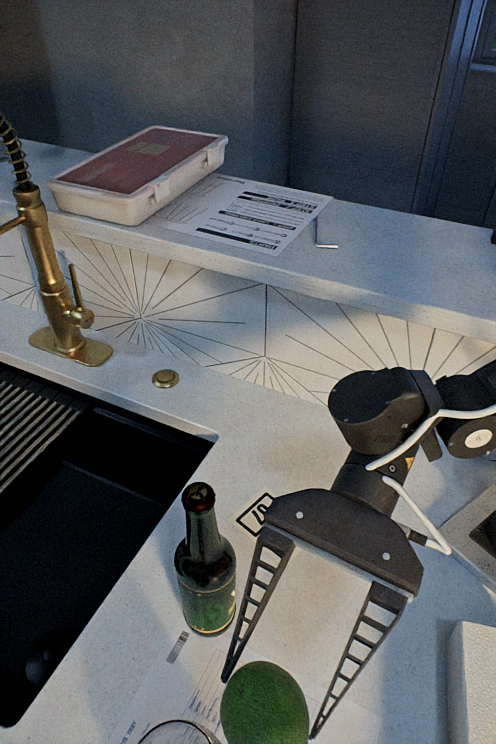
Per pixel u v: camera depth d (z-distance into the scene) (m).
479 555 0.657
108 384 0.917
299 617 0.620
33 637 0.852
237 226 0.795
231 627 0.612
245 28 1.820
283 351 0.840
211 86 1.995
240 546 0.688
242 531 0.703
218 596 0.541
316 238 0.757
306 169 2.391
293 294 0.764
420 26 1.886
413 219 0.811
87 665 0.582
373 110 2.120
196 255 0.755
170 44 1.969
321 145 2.296
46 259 0.854
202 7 1.841
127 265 0.880
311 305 0.762
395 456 0.458
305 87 2.182
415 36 1.910
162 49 1.994
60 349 0.965
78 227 0.827
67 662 0.585
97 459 1.050
